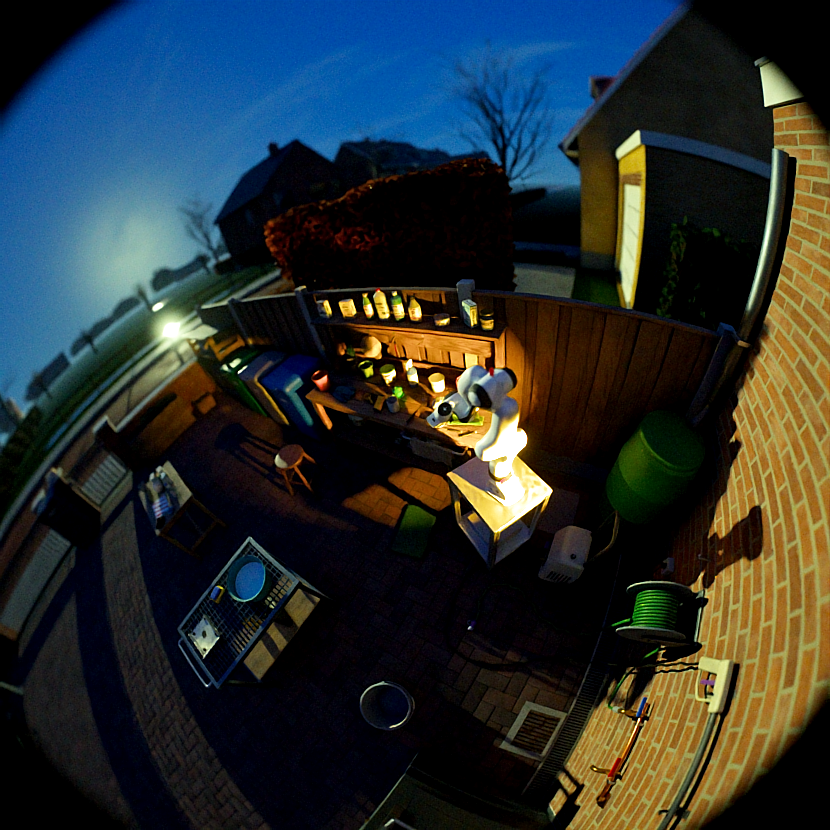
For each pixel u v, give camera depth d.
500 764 0.849
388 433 2.691
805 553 0.234
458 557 1.994
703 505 0.956
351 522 2.396
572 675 1.173
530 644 1.412
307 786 0.804
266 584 1.370
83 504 2.745
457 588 1.823
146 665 1.398
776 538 0.382
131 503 3.064
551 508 2.086
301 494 2.713
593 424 1.802
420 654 1.523
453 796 0.567
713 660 0.375
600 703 0.940
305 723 1.192
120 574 2.177
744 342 0.716
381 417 2.083
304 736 1.114
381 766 0.942
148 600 1.941
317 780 0.849
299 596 1.775
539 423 2.084
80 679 1.018
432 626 1.656
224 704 1.251
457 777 0.760
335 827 0.548
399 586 1.915
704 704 0.304
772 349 0.549
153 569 2.228
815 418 0.303
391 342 2.261
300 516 2.525
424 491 2.486
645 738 0.427
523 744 0.918
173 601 1.946
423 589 1.867
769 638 0.226
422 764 0.813
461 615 1.673
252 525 2.528
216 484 3.037
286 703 1.304
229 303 3.257
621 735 0.569
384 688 1.345
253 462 3.185
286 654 1.598
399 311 1.866
